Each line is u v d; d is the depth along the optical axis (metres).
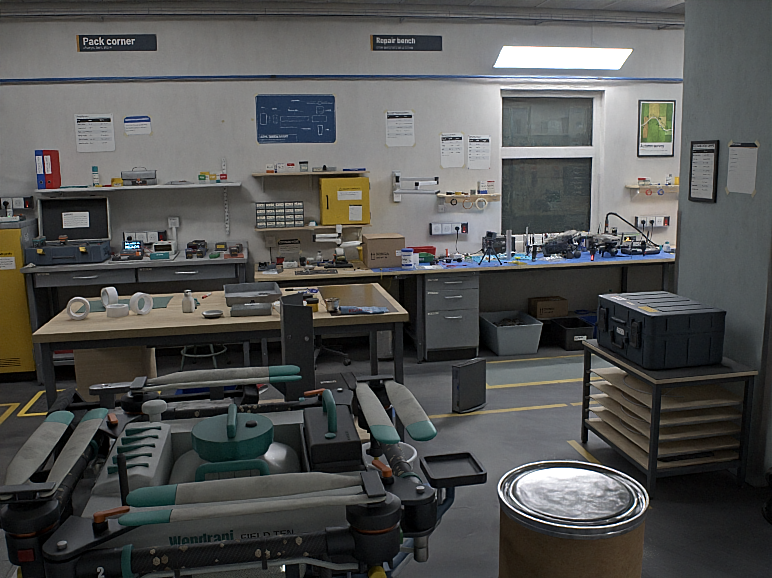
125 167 5.688
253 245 5.984
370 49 5.883
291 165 5.794
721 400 3.343
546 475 2.118
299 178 5.959
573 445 3.962
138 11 5.503
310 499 1.019
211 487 1.066
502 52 5.837
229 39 5.666
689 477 3.516
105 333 3.215
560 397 4.772
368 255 5.567
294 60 5.787
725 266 3.521
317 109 5.888
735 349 3.475
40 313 5.507
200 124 5.738
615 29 6.239
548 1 5.848
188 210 5.837
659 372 3.282
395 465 1.321
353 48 5.857
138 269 5.193
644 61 6.339
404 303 6.314
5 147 5.492
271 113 5.826
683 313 3.284
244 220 5.935
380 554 1.055
